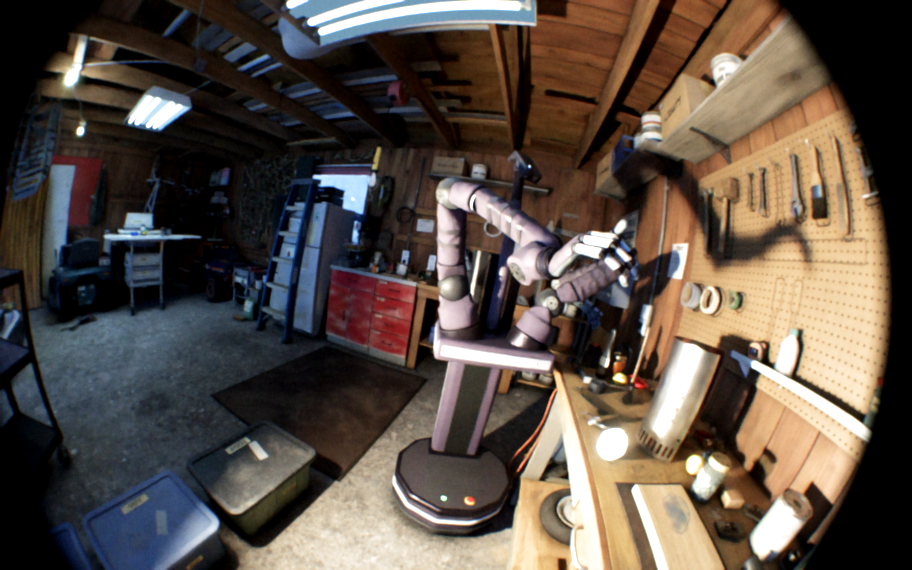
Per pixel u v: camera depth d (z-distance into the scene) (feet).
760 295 1.544
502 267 3.622
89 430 2.029
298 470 3.296
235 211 14.653
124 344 5.283
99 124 4.330
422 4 2.835
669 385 1.718
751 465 1.074
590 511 1.219
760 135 1.269
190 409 4.473
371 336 10.070
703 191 2.575
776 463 0.760
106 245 6.805
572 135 8.372
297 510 3.275
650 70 3.224
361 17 2.993
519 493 3.876
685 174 3.375
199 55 3.593
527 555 2.470
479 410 4.338
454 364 4.224
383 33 4.137
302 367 8.148
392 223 11.562
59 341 3.071
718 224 2.413
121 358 4.628
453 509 3.251
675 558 0.608
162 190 11.150
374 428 6.081
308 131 10.938
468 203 2.389
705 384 1.427
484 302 4.064
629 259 1.122
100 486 1.350
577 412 2.468
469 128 9.841
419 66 5.595
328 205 9.824
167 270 13.016
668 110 2.630
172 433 3.546
